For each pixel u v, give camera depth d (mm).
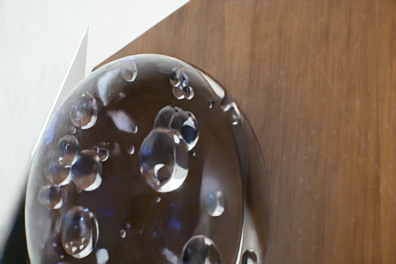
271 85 158
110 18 341
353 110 127
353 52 130
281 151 148
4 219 280
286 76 152
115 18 344
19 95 293
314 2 147
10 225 282
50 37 310
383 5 124
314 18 146
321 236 129
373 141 120
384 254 112
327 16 141
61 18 316
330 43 138
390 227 111
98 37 333
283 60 155
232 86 177
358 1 132
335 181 128
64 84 188
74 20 322
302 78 146
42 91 303
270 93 158
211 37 196
